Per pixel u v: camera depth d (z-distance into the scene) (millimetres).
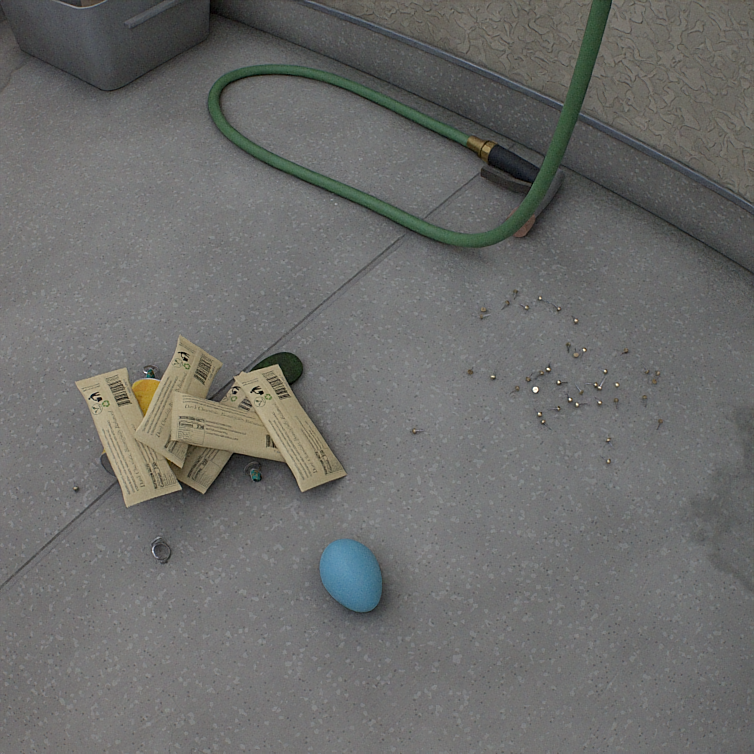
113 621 808
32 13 1363
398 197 1189
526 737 726
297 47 1464
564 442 930
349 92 1362
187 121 1327
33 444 943
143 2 1302
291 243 1136
